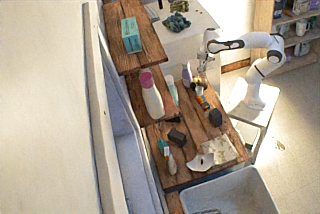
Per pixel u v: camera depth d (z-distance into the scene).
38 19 0.306
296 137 2.547
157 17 2.042
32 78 0.245
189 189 1.529
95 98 0.465
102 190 0.347
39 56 0.280
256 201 1.673
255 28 2.807
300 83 2.995
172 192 1.536
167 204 1.492
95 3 1.132
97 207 0.317
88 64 0.534
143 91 1.214
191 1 2.169
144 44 1.100
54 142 0.255
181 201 1.487
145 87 1.170
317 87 2.908
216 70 2.190
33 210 0.170
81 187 0.288
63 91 0.336
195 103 1.925
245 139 2.377
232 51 3.077
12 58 0.210
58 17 0.412
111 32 1.211
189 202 1.696
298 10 2.475
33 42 0.272
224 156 1.602
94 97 0.467
